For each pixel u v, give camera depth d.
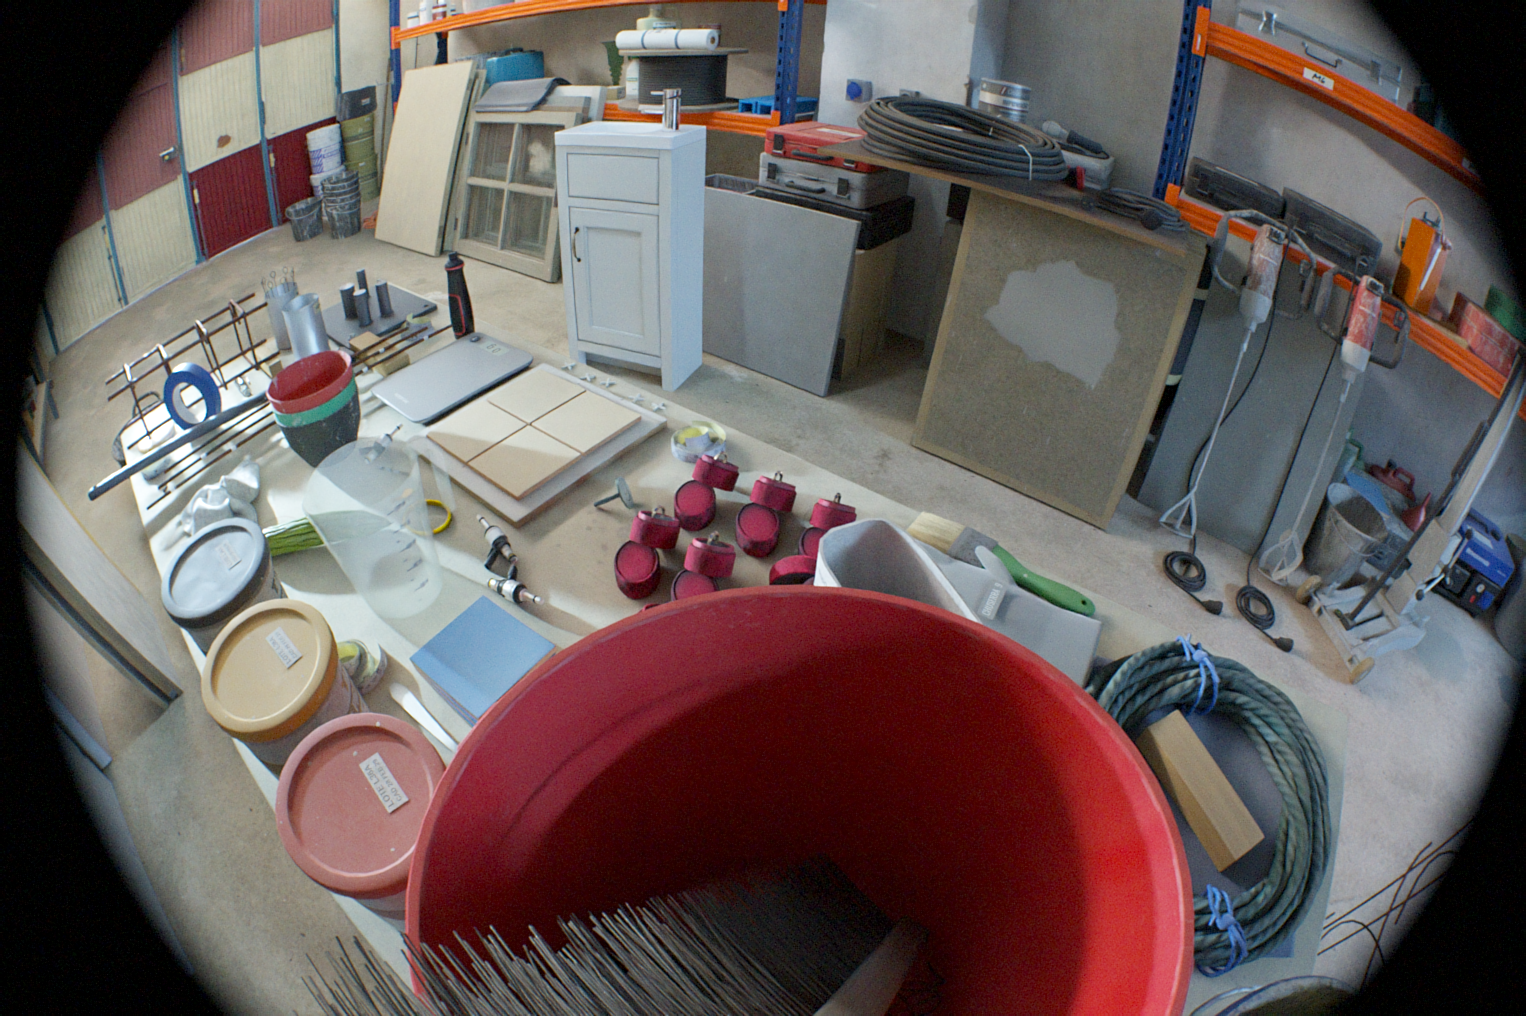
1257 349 1.683
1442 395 1.693
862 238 2.129
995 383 1.887
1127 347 1.637
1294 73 1.249
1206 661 0.554
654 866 0.399
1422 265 1.319
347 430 0.762
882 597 0.320
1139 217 1.449
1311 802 0.451
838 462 2.031
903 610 0.317
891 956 0.298
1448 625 1.539
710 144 3.175
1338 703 1.344
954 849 0.367
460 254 3.324
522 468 0.769
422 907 0.185
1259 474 1.749
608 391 0.944
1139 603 1.641
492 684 0.536
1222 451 1.804
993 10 1.955
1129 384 1.669
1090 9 1.883
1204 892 0.404
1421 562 1.403
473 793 0.239
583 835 0.326
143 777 0.936
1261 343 1.672
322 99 3.927
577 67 3.335
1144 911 0.216
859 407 2.272
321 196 3.773
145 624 1.171
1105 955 0.227
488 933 0.228
